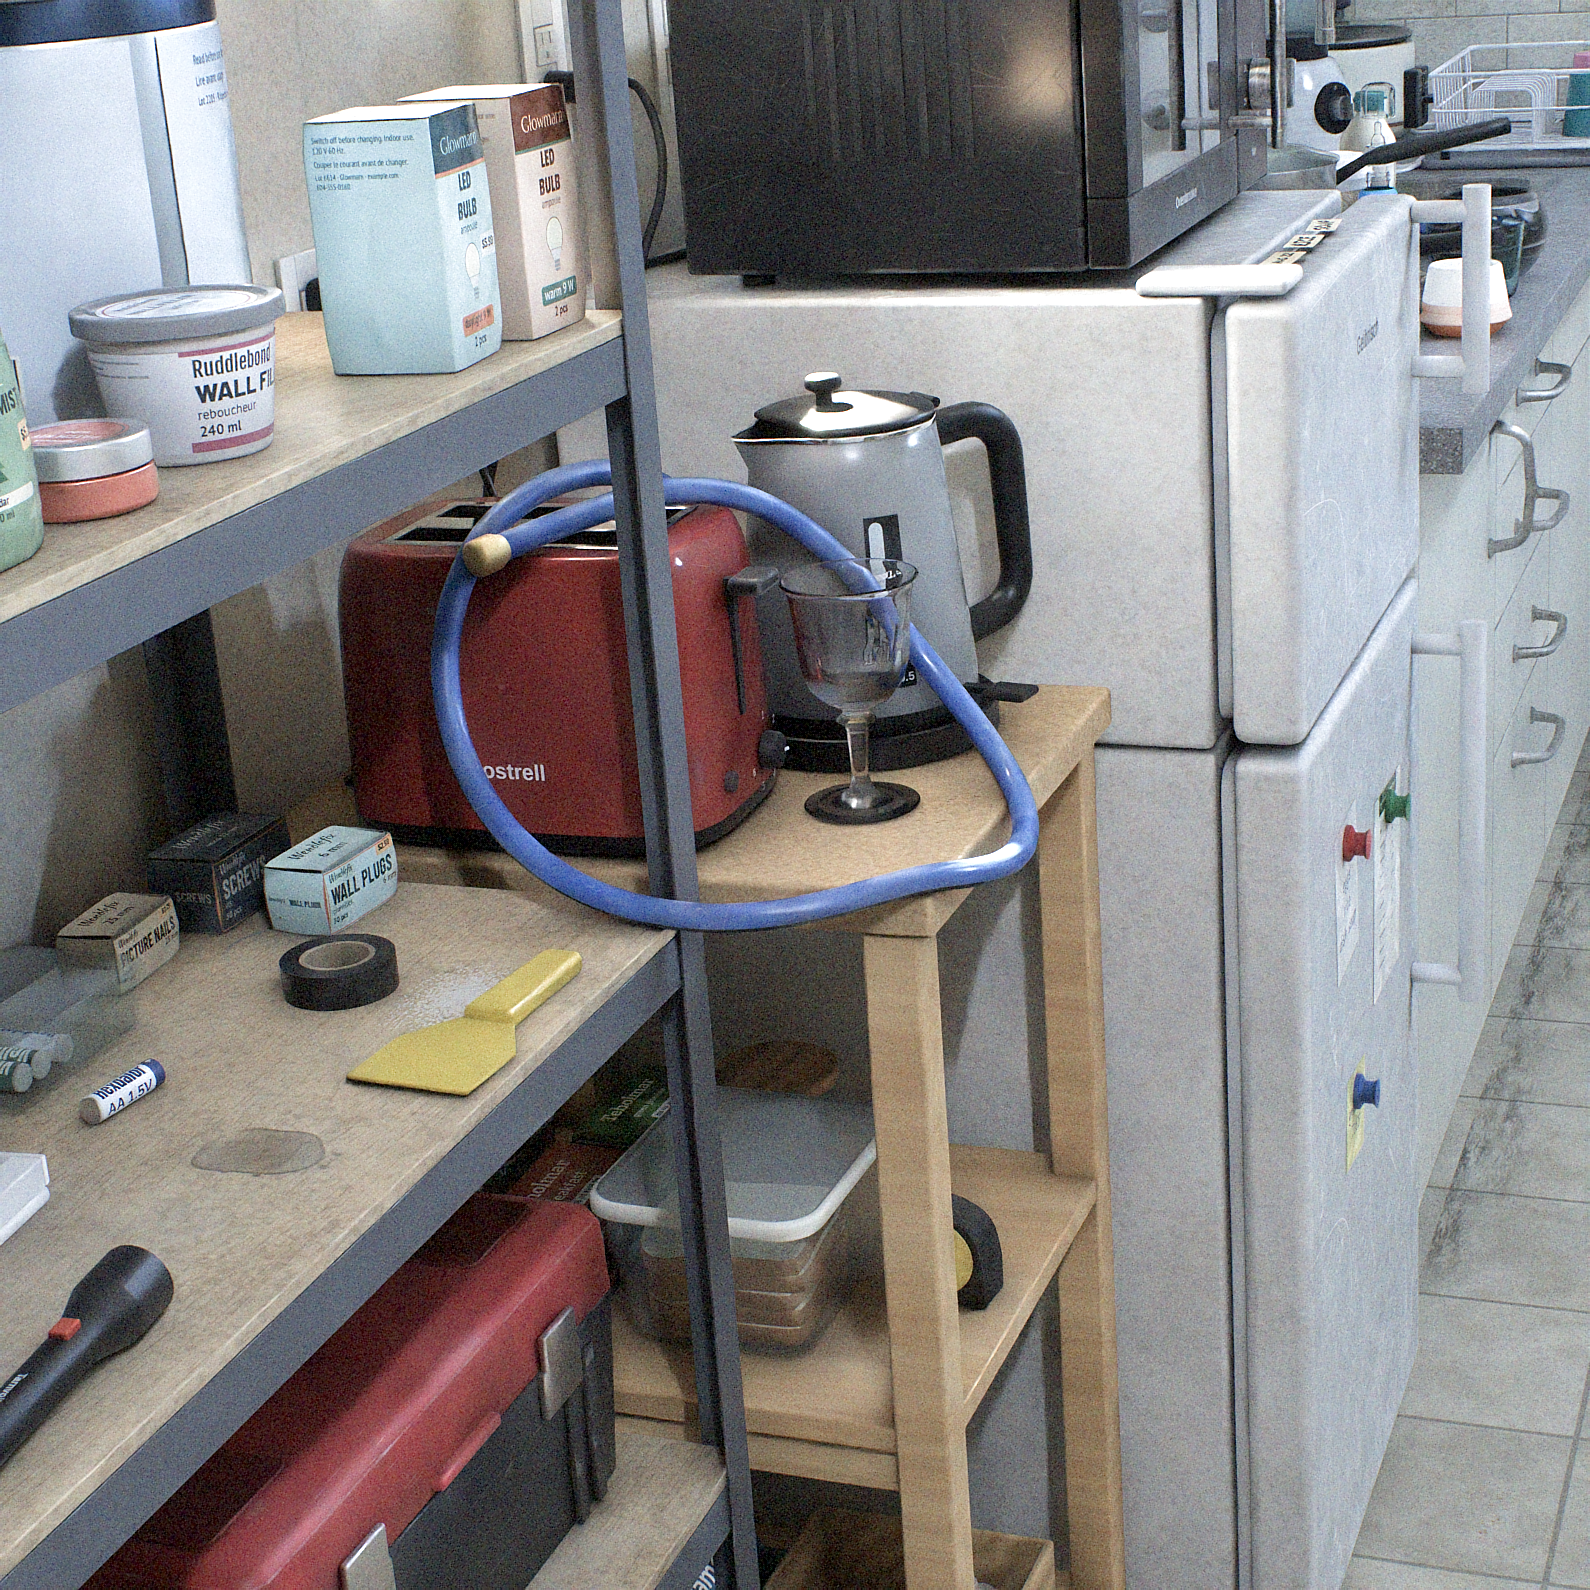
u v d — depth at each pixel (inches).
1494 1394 104.53
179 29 49.77
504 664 65.78
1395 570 90.02
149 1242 50.06
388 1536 56.85
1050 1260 76.39
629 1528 65.58
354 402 51.87
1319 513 77.74
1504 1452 100.92
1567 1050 131.70
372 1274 50.90
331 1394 58.48
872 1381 70.94
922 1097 65.38
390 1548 57.01
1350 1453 91.09
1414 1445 101.72
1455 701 107.62
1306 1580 86.40
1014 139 75.75
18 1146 54.15
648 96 82.96
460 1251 63.80
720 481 68.05
